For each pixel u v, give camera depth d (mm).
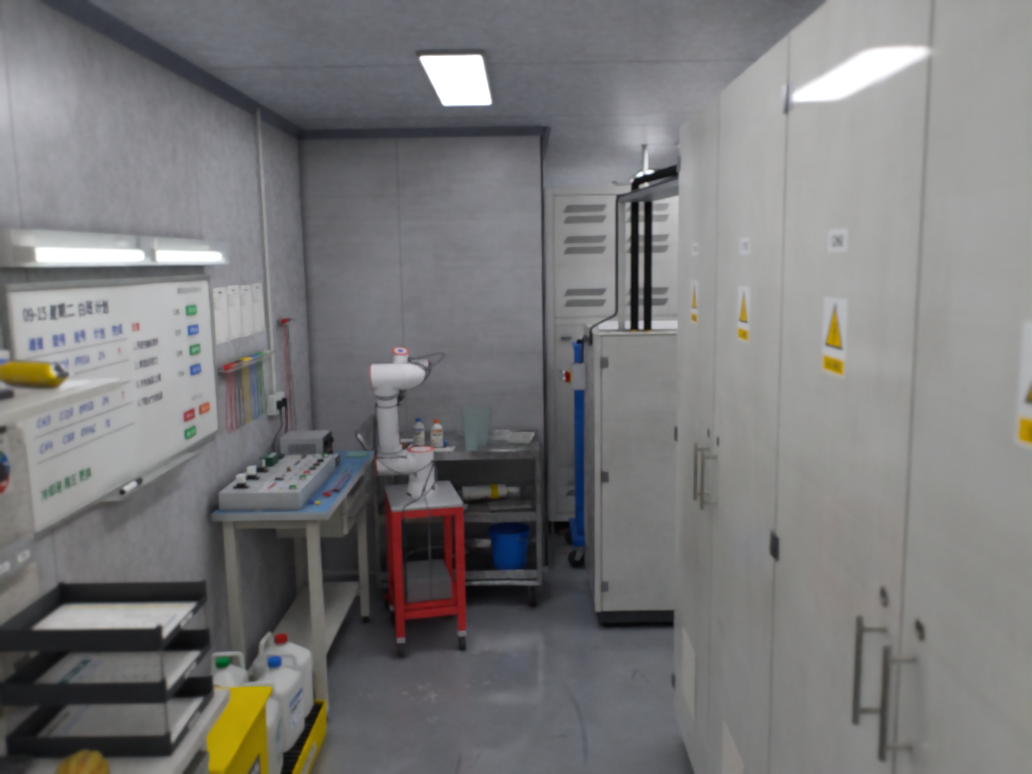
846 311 1411
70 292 2252
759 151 1913
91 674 1856
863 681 1364
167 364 2857
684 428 2865
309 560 3264
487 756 3119
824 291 1513
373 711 3444
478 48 2884
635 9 2461
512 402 4836
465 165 4647
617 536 4078
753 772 2046
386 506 4187
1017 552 930
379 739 3241
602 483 4040
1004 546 955
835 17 1441
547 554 4965
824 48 1495
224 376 3427
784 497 1767
